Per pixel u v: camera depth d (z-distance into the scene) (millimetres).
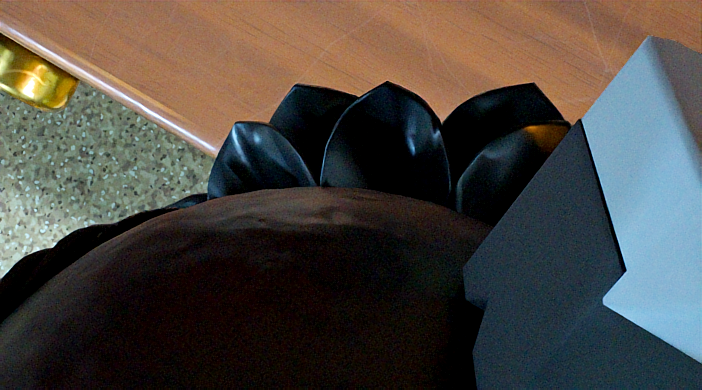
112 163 1121
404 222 85
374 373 74
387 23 276
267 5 281
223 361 74
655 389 66
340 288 78
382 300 78
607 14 268
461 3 274
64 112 1130
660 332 63
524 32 271
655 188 65
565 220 72
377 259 80
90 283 82
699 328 57
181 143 1110
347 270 79
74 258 94
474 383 76
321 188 90
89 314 79
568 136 77
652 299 60
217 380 73
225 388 73
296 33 280
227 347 75
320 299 77
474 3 273
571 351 66
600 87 268
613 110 73
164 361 74
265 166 112
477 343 73
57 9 290
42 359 77
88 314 79
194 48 284
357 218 84
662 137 67
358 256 80
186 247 82
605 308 65
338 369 74
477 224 90
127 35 287
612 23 268
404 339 76
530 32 271
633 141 69
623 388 66
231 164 113
